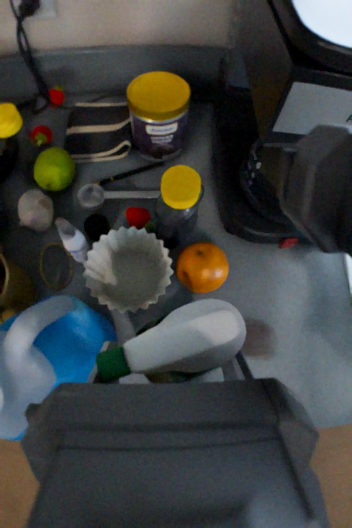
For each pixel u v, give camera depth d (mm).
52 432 96
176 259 448
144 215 431
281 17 183
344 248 117
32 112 529
